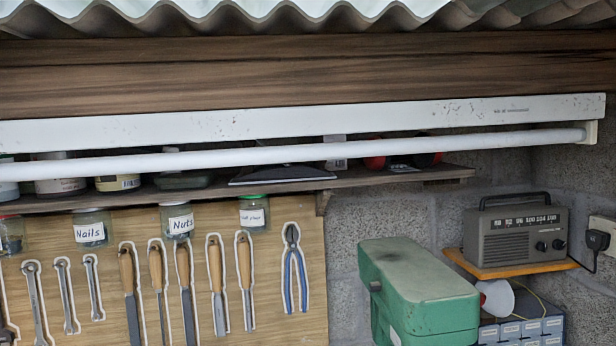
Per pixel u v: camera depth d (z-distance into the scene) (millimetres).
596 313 908
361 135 995
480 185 1072
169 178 735
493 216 902
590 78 550
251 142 773
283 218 934
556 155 995
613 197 842
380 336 916
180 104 465
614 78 557
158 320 919
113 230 873
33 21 426
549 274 1050
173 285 913
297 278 960
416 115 511
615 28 549
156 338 925
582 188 921
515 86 533
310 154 511
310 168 771
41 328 865
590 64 547
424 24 550
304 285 945
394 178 787
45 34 461
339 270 1039
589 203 904
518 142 559
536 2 444
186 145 928
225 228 914
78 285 877
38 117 442
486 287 961
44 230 849
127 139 456
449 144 541
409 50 504
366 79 498
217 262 887
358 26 483
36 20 429
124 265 855
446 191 1057
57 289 871
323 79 489
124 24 486
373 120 502
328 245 1024
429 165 857
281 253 945
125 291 866
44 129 440
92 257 874
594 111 554
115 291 893
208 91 468
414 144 533
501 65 525
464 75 519
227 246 921
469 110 522
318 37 483
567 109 546
